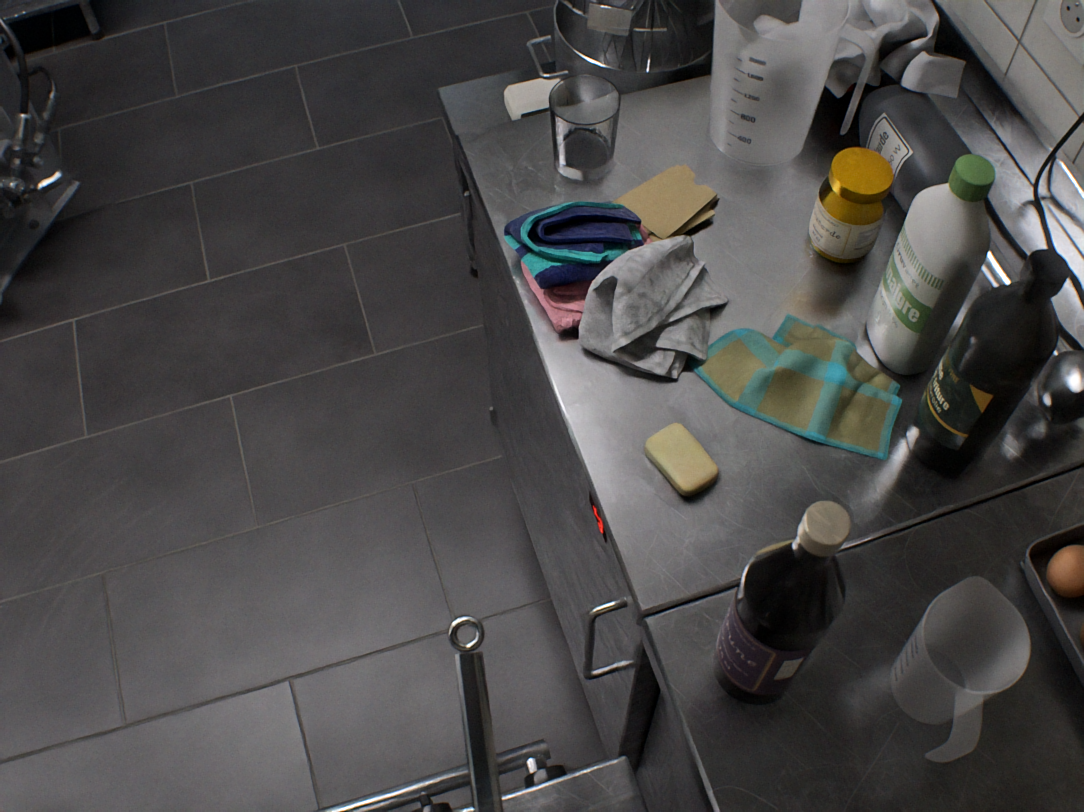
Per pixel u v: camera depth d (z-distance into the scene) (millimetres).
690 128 1266
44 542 1968
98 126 2520
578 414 1069
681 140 1256
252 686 1833
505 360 1465
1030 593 970
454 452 2065
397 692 1830
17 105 2150
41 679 1833
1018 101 1213
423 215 2363
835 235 1124
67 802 1725
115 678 1837
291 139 2485
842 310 1132
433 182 2412
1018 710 915
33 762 1758
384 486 2029
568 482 1218
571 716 1809
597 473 1036
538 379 1221
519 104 1773
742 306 1135
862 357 1089
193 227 2353
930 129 1152
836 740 905
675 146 1251
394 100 2547
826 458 1043
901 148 1152
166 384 2145
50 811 1716
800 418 1061
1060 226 1193
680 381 1088
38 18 2738
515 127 1267
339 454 2064
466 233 2142
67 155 2473
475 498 2016
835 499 1021
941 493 1023
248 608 1905
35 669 1842
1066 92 1155
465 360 2171
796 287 1147
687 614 964
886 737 905
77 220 2368
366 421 2100
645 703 1265
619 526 1008
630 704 1248
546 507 1479
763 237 1182
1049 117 1198
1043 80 1187
